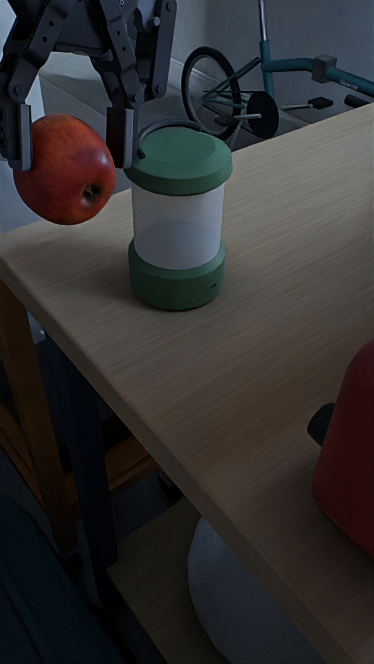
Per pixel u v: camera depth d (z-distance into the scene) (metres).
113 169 0.372
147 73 0.389
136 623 1.178
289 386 0.459
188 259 0.486
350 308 0.530
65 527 1.129
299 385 0.460
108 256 0.581
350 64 2.330
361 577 0.349
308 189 0.686
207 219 0.468
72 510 1.132
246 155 0.747
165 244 0.476
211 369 0.471
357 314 0.524
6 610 0.930
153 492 1.396
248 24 2.675
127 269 0.566
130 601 1.017
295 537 0.367
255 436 0.423
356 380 0.281
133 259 0.508
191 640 0.973
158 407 0.441
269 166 0.726
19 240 0.599
